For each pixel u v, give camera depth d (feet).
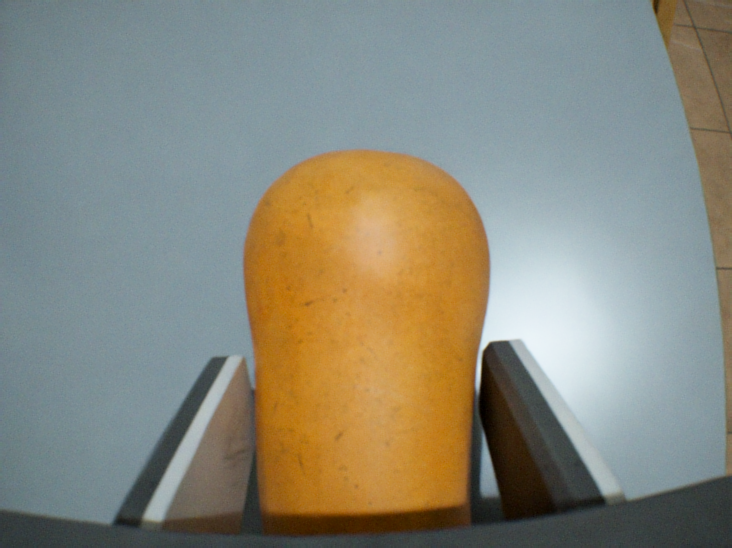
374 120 0.534
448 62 0.546
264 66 0.573
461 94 0.532
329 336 0.298
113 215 0.539
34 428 0.478
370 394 0.291
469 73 0.539
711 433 0.405
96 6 0.661
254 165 0.534
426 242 0.301
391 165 0.319
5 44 0.675
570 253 0.470
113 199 0.546
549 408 0.255
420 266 0.299
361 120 0.535
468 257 0.320
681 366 0.427
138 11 0.639
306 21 0.588
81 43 0.638
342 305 0.295
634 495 0.400
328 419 0.292
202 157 0.546
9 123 0.614
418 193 0.310
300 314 0.303
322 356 0.298
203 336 0.487
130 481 0.452
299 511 0.290
